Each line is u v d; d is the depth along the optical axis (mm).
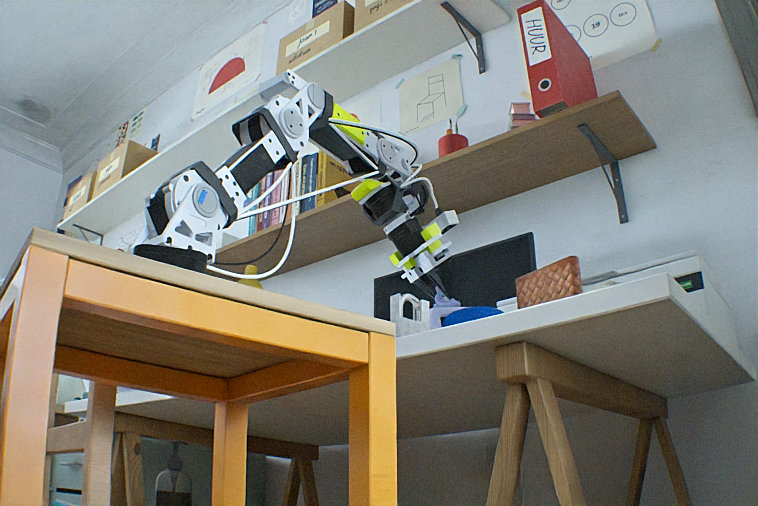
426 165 1618
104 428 813
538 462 1464
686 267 1000
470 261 1582
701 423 1243
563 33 1547
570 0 1805
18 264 516
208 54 3157
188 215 738
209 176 777
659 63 1557
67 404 1490
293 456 1757
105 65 3304
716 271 1321
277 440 1729
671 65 1532
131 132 3541
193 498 1750
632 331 774
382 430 654
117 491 1371
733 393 1216
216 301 578
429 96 2061
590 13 1744
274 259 2142
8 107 3574
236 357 795
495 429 1567
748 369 1082
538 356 811
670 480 1246
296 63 2198
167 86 3379
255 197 2140
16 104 3555
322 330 646
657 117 1523
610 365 945
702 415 1247
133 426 1398
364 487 628
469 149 1544
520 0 1932
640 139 1470
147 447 1683
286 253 929
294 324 626
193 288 566
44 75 3327
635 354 887
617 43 1657
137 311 524
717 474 1182
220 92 2967
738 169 1346
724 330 1061
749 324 1237
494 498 779
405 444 1723
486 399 1166
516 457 805
